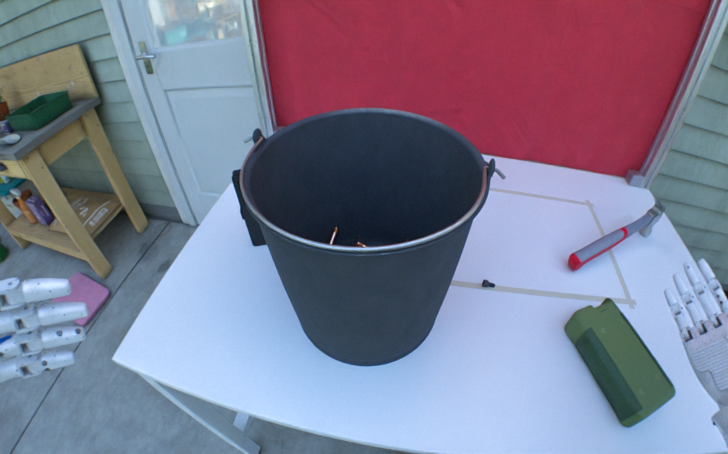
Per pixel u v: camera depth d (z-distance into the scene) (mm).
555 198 757
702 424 342
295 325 523
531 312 527
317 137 485
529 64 709
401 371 464
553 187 791
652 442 343
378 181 557
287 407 425
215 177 1608
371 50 775
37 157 1093
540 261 610
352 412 421
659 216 599
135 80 1270
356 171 546
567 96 735
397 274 307
